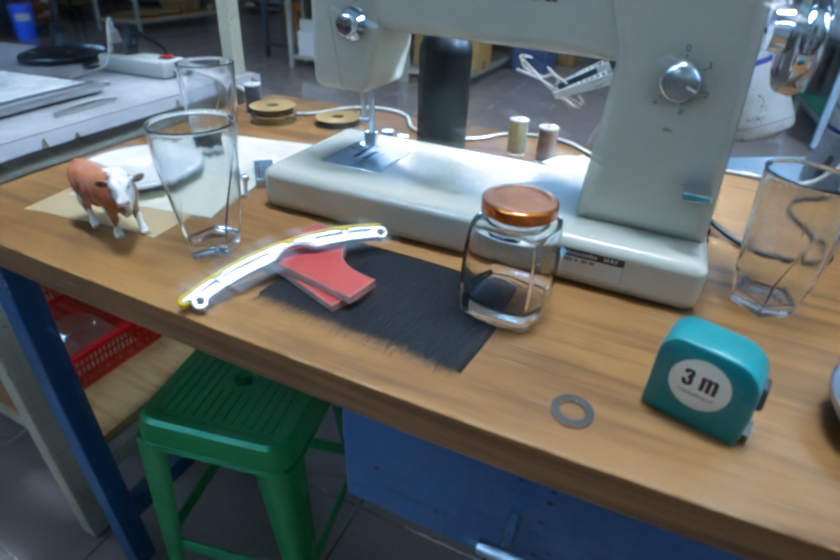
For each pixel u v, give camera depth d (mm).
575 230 489
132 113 834
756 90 787
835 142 922
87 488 967
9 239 531
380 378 382
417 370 392
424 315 446
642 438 343
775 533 289
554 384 385
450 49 666
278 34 7093
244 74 1067
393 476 467
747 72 401
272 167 597
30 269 518
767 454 334
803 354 425
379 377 383
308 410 779
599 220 511
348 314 443
